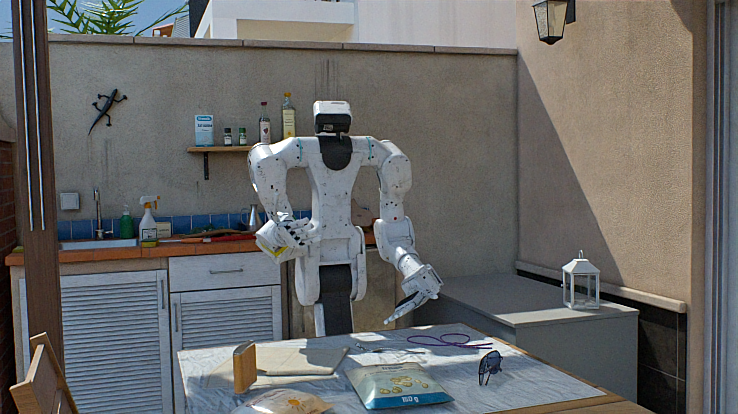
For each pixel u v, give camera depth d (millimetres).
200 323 3194
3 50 3401
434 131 4144
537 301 3400
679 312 3019
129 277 3074
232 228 3786
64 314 3002
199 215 3727
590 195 3639
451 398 1461
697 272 2998
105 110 3539
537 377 1647
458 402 1490
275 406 1367
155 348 3130
